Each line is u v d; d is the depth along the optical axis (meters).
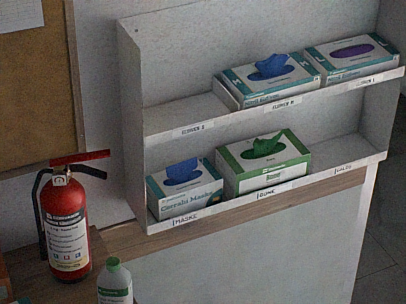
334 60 2.104
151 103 2.033
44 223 1.920
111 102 1.979
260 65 2.027
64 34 1.799
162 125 1.977
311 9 2.090
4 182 1.974
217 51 2.031
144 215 2.061
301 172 2.237
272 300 2.782
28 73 1.816
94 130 2.006
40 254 2.011
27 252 2.105
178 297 2.540
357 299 3.244
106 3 1.811
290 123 2.304
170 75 2.008
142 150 1.926
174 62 1.990
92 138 2.017
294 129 2.326
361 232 2.784
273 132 2.277
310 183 2.480
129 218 2.240
